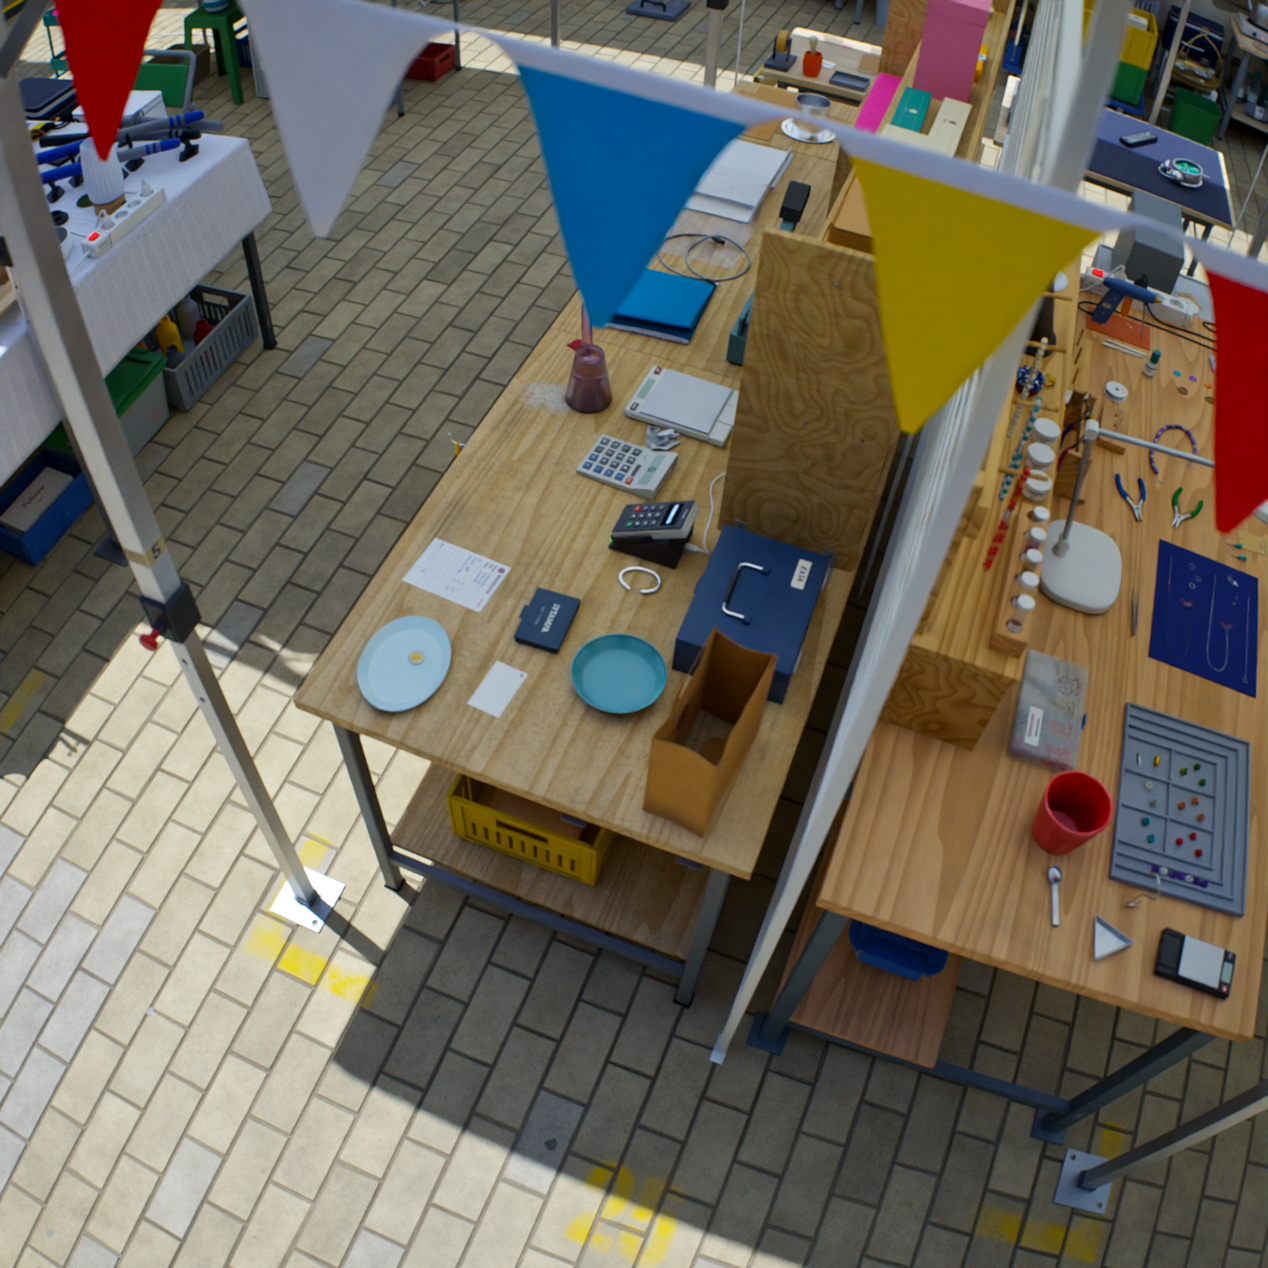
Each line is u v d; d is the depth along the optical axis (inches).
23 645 102.65
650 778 59.05
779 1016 77.99
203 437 120.57
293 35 26.41
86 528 112.01
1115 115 125.79
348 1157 76.50
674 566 72.19
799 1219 75.02
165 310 105.99
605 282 29.81
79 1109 76.51
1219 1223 73.10
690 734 65.14
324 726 98.78
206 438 120.48
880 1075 81.82
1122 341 90.77
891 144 23.53
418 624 68.70
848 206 56.53
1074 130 22.51
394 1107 79.08
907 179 23.97
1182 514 78.13
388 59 26.25
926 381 28.22
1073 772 60.04
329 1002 83.74
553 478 77.01
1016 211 23.43
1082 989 56.55
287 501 114.92
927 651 59.80
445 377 127.33
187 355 128.33
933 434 78.64
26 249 36.99
